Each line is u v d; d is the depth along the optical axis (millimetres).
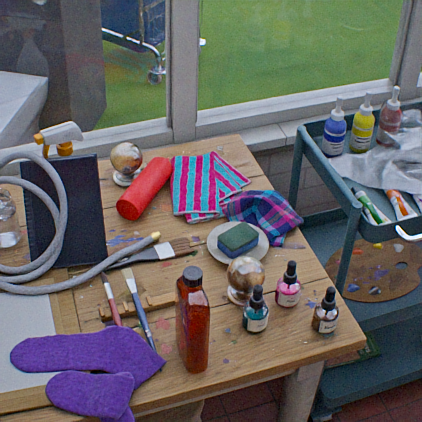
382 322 1736
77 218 1432
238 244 1453
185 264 1468
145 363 1272
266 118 1882
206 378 1269
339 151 1708
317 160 1665
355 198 1506
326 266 1889
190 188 1591
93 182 1430
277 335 1341
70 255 1437
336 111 1650
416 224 1524
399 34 1905
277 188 2028
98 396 1205
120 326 1314
